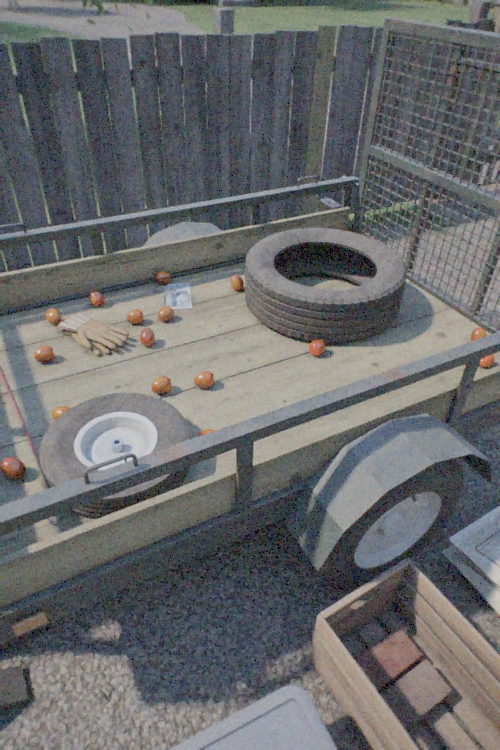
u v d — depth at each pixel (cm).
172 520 125.6
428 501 159.5
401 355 192.1
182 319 207.3
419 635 156.1
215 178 329.0
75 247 312.1
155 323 204.7
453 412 158.1
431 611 146.9
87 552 117.5
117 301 216.6
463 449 139.5
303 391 175.2
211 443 114.8
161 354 189.3
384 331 204.0
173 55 278.7
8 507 100.8
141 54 271.5
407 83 355.6
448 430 148.4
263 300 197.3
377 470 133.0
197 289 225.8
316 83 324.8
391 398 173.4
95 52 261.9
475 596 168.3
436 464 143.6
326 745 118.6
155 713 140.8
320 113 337.5
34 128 267.9
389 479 130.6
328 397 127.5
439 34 190.8
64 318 205.9
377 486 130.3
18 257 300.3
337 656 133.8
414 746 114.8
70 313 208.8
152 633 156.8
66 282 211.7
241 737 120.0
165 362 185.7
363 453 137.3
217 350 191.9
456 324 208.9
